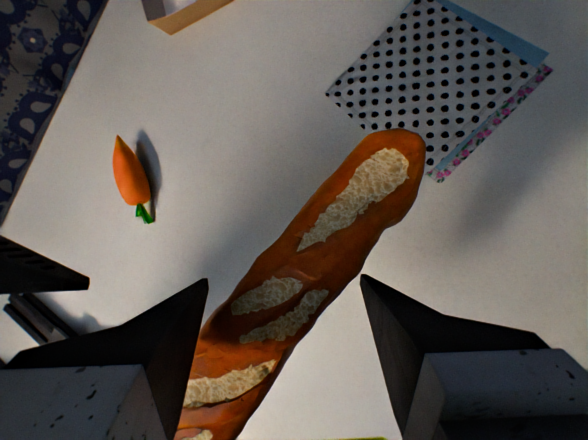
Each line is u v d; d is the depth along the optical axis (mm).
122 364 75
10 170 510
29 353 78
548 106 311
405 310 99
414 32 355
